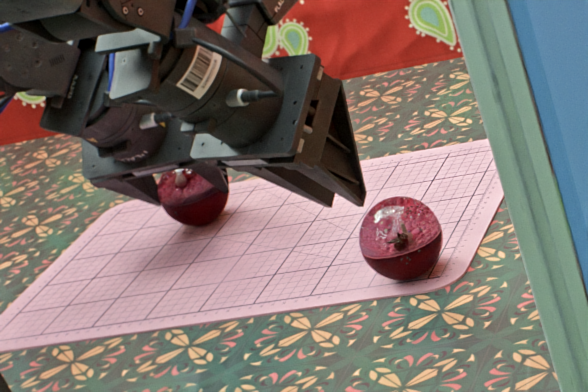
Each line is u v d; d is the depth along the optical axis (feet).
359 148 4.911
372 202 4.423
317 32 5.601
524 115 1.694
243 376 3.633
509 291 3.661
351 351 3.598
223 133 3.356
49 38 3.042
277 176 3.578
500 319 3.539
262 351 3.730
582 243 1.753
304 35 5.618
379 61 5.601
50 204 5.257
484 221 4.071
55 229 4.999
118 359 3.919
